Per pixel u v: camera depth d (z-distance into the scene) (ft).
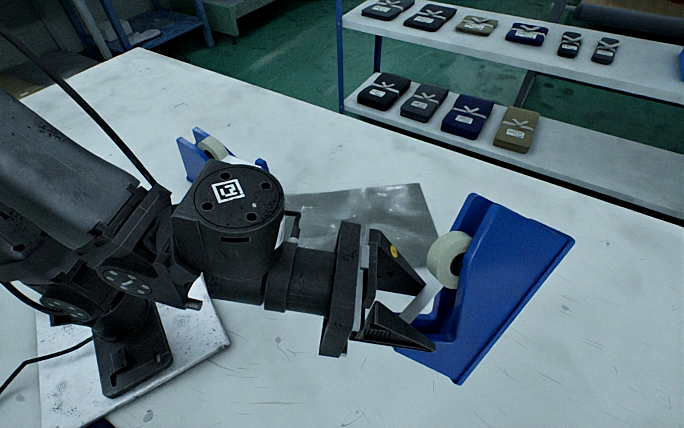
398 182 2.100
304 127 2.485
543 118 6.542
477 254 1.016
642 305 1.557
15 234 0.965
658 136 6.878
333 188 2.073
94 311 1.165
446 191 2.044
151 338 1.417
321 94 8.091
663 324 1.498
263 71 8.864
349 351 1.441
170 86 2.893
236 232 0.684
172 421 1.282
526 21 5.600
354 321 0.832
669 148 6.630
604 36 5.187
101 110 2.667
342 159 2.247
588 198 1.991
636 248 1.760
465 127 6.102
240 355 1.436
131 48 7.950
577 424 1.258
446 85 8.282
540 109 7.559
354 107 6.877
